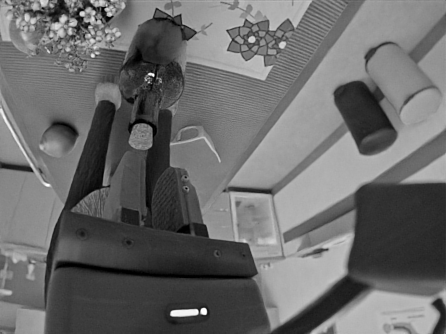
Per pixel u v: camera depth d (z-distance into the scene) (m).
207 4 0.264
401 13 0.921
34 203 1.768
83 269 0.063
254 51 0.333
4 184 1.728
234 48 0.327
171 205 0.132
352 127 1.337
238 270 0.104
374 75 1.189
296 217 2.254
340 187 1.742
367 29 1.043
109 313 0.057
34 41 0.220
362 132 1.245
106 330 0.053
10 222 1.591
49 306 0.050
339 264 1.612
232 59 0.345
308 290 1.883
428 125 1.051
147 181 0.312
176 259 0.088
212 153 0.571
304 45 0.324
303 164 2.244
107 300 0.060
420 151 1.088
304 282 1.959
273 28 0.299
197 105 0.429
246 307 0.090
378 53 1.119
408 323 0.946
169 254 0.088
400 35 1.045
